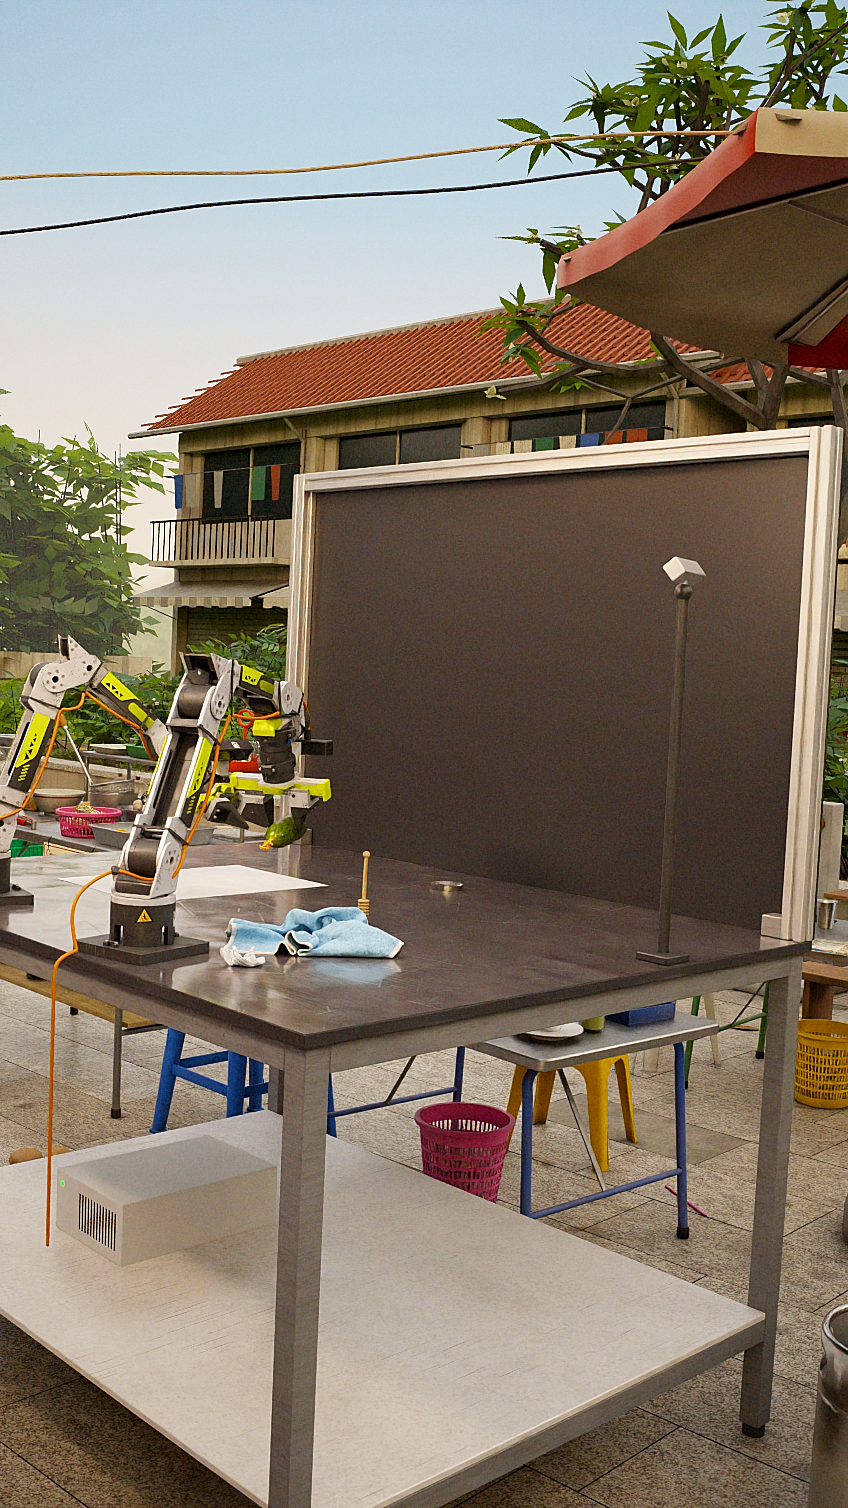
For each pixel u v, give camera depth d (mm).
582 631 2833
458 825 3082
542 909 2663
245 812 2638
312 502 3408
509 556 2972
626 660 2755
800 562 2482
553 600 2887
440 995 1937
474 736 3047
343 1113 3707
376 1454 1976
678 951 2320
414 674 3177
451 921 2496
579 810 2841
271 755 2489
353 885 2840
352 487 3274
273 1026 1747
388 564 3236
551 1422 2095
